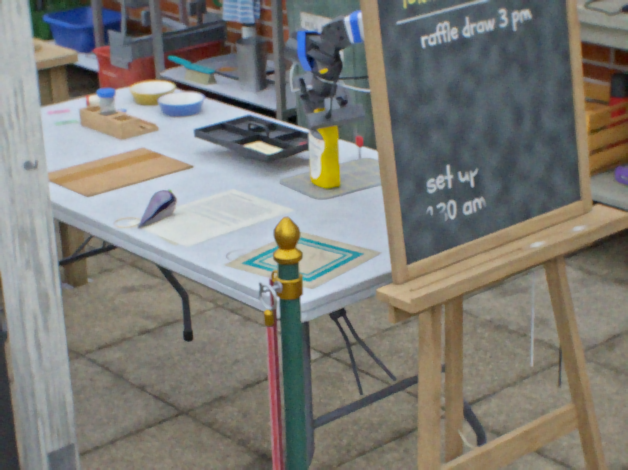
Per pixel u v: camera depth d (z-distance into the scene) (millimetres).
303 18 5351
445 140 2759
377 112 2635
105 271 4982
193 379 4208
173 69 6252
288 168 3554
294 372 2646
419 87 2698
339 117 3250
